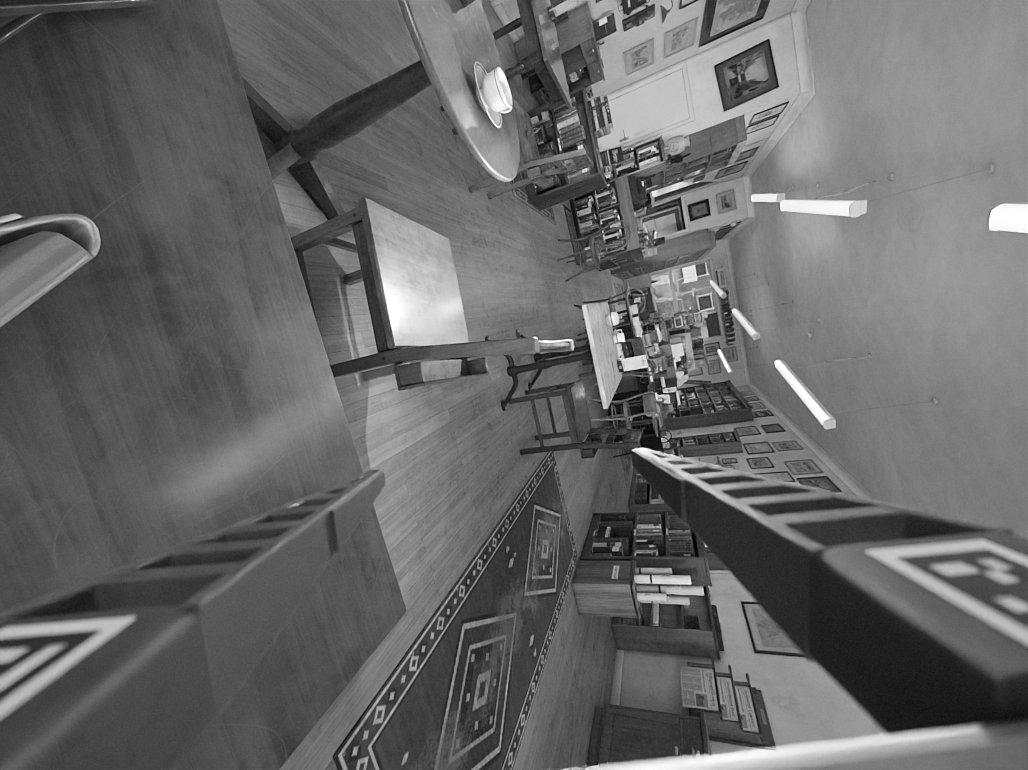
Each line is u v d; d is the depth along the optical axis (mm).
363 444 1398
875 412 5162
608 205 6112
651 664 4009
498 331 2708
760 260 9335
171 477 258
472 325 2354
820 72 4977
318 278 1335
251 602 65
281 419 337
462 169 2602
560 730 2551
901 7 3400
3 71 217
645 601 3183
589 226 6255
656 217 10928
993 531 58
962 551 53
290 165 1199
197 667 53
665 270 13399
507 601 2173
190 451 271
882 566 51
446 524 1777
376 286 950
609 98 6151
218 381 295
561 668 2742
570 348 1145
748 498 79
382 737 1255
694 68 5702
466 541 1905
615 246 6187
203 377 286
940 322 3642
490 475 2247
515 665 2135
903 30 3428
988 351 3151
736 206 9253
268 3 1329
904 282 4068
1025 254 2686
